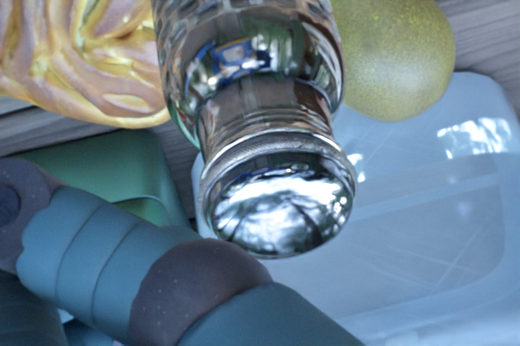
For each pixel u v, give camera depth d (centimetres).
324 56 39.2
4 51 57.2
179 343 14.5
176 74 39.4
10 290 17.7
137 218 16.1
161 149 68.9
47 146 68.6
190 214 75.4
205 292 14.7
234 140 36.0
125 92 59.4
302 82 38.3
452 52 59.8
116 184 64.9
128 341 15.6
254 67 38.0
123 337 15.6
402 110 60.0
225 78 38.2
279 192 35.2
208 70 38.4
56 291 16.1
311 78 38.7
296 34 38.6
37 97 59.4
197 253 15.2
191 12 39.7
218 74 38.2
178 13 40.4
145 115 61.4
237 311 14.4
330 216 36.4
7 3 55.5
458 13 65.2
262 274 15.4
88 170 66.1
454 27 66.0
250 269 15.2
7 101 65.4
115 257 15.5
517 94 71.1
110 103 60.0
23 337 16.2
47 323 17.0
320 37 39.2
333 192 35.7
